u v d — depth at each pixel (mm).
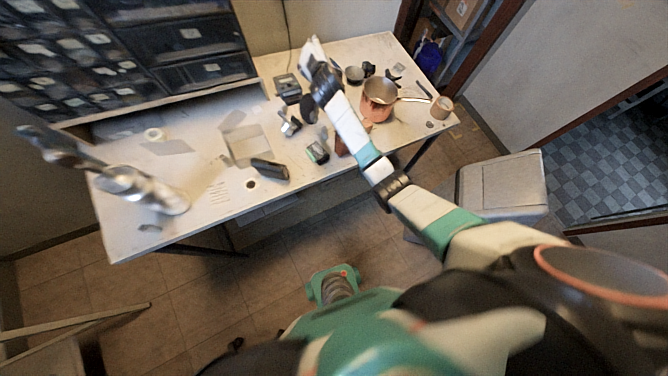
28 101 409
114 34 384
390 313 143
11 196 760
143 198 413
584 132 2075
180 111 615
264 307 1148
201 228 529
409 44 1824
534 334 81
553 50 1237
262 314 1134
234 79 567
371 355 70
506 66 1481
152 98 511
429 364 71
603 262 116
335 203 1205
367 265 1310
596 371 73
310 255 1273
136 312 1049
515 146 1670
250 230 1082
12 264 1023
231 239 1053
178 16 407
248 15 626
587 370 73
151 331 1035
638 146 2144
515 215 649
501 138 1739
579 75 1190
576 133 2049
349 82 759
